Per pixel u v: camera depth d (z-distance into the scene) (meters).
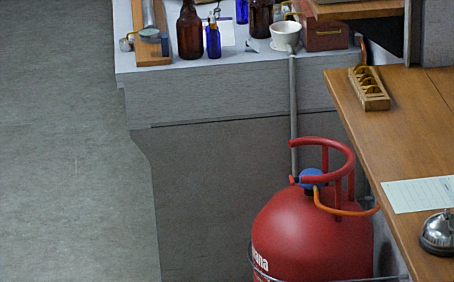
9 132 4.263
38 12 5.410
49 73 4.745
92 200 3.779
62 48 4.986
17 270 3.418
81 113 4.383
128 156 4.048
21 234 3.603
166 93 2.845
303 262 2.680
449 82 2.286
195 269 3.107
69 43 5.035
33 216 3.701
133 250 3.493
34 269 3.419
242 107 2.889
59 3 5.508
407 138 2.075
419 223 1.811
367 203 3.117
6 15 5.396
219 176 2.977
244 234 3.072
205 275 3.121
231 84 2.854
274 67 2.846
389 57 2.673
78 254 3.485
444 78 2.304
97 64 4.807
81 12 5.380
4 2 5.563
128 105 2.848
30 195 3.826
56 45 5.021
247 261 3.115
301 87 2.882
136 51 2.882
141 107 2.855
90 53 4.919
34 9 5.450
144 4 3.030
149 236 3.562
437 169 1.966
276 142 2.949
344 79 2.320
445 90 2.253
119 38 3.009
